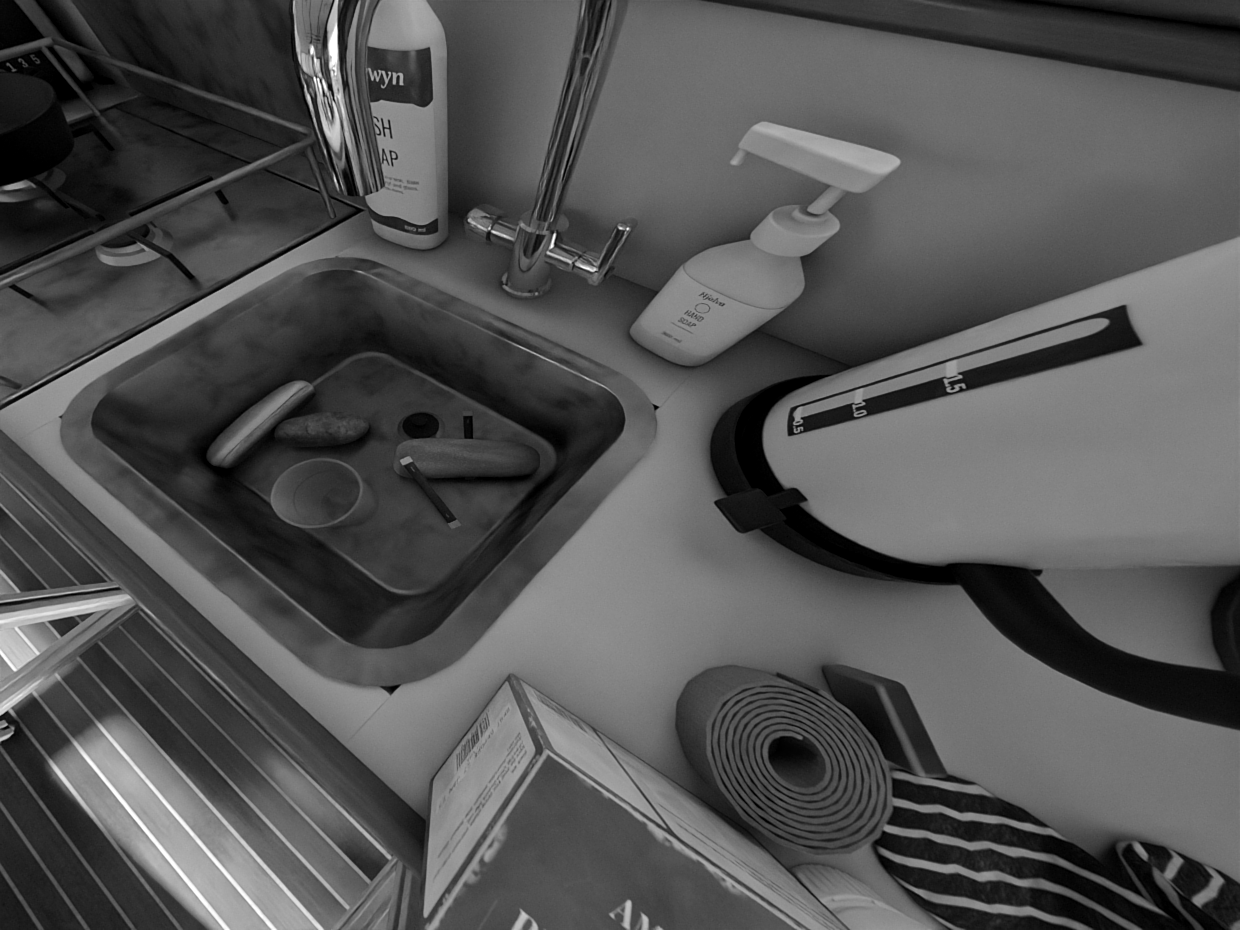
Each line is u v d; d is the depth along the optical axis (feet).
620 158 0.859
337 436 1.280
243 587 0.742
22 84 1.316
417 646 0.689
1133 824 0.571
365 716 0.650
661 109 0.745
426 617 0.849
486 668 0.679
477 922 0.359
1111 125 0.498
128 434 1.023
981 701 0.644
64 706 3.007
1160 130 0.483
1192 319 0.345
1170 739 0.616
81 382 0.991
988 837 0.553
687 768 0.611
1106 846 0.561
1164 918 0.454
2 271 1.056
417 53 0.716
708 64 0.657
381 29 0.696
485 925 0.358
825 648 0.684
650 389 0.948
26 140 1.163
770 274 0.689
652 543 0.775
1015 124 0.538
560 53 0.760
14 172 1.209
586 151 0.887
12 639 3.235
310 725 0.628
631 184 0.893
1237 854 0.554
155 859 2.593
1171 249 0.553
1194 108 0.460
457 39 0.841
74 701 3.021
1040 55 0.470
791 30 0.578
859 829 0.518
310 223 1.283
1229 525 0.361
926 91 0.556
